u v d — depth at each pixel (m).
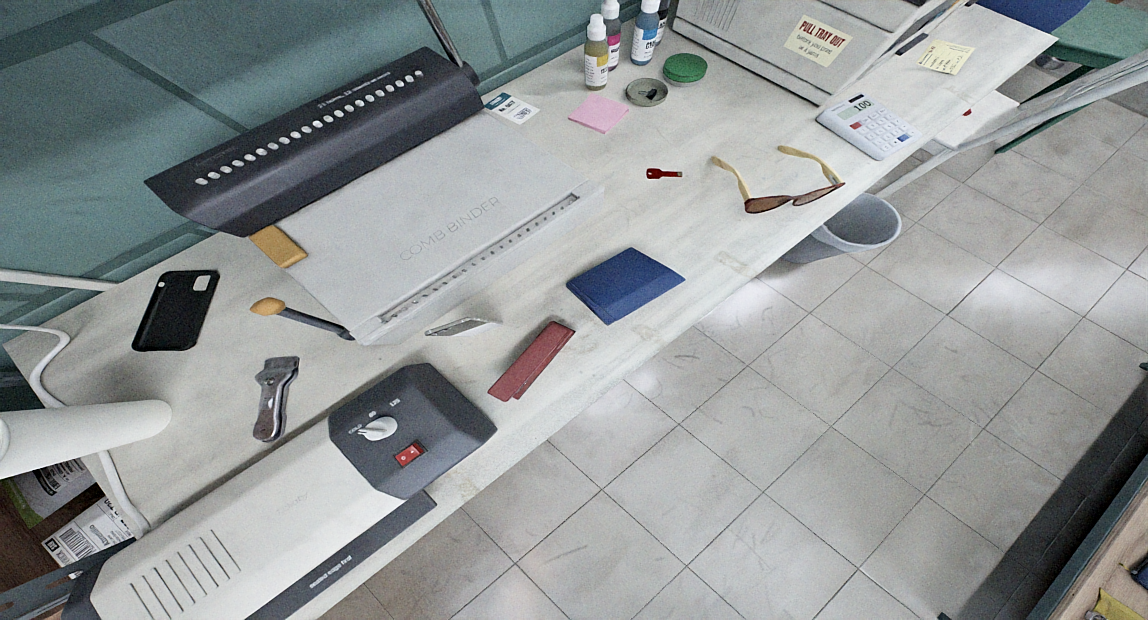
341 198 0.363
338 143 0.326
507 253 0.349
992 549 0.955
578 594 0.918
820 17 0.399
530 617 0.901
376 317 0.320
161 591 0.250
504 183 0.370
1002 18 0.559
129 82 0.278
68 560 0.417
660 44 0.537
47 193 0.304
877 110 0.472
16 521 0.442
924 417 1.068
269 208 0.330
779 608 0.910
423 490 0.311
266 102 0.348
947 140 0.896
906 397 1.087
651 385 1.097
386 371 0.370
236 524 0.264
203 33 0.280
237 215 0.316
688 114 0.490
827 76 0.447
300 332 0.384
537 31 0.476
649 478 1.010
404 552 0.947
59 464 0.442
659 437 1.047
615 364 0.374
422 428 0.286
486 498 0.991
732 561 0.943
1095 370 1.117
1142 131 1.445
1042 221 1.301
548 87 0.506
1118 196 1.339
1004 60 0.528
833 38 0.408
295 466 0.277
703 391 1.092
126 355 0.375
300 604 0.282
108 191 0.329
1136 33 1.034
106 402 0.359
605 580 0.928
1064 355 1.133
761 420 1.063
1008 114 0.928
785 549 0.953
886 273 1.227
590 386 0.366
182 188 0.298
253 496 0.270
